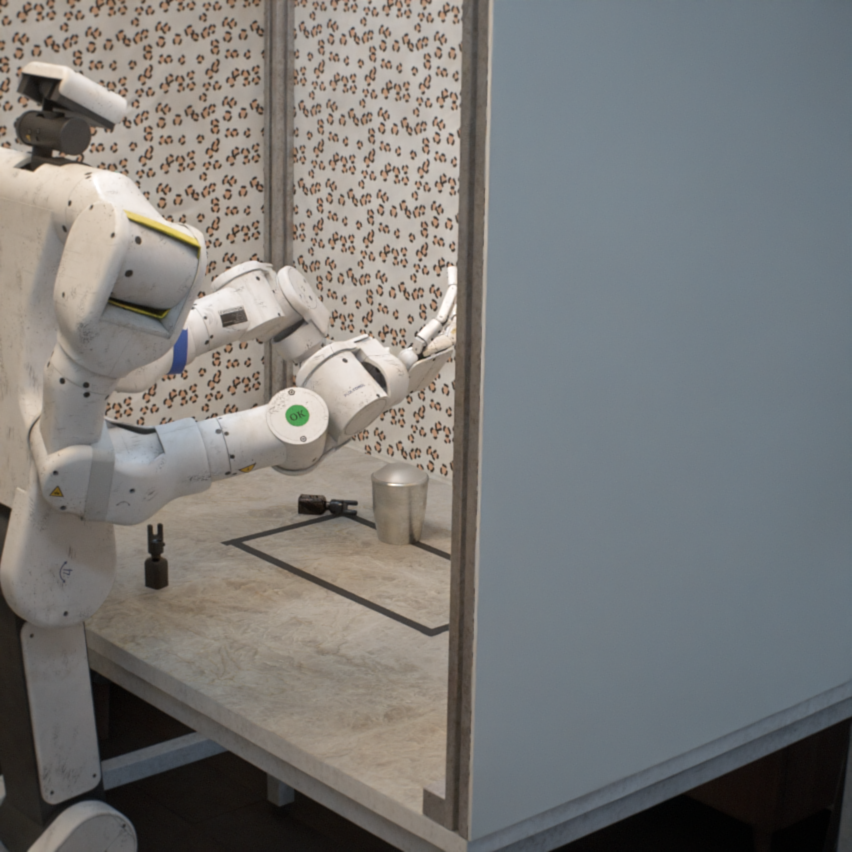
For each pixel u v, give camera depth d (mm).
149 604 2854
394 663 2668
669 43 2105
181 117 3444
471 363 2045
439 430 3404
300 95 3533
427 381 2610
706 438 2297
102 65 3311
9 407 2435
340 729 2465
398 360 2518
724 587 2386
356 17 3377
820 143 2317
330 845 3803
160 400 3556
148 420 3549
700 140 2173
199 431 2402
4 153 2477
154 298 2273
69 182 2329
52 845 2558
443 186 3285
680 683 2373
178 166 3464
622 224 2119
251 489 3367
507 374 2055
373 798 2312
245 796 3994
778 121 2256
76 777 2601
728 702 2448
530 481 2115
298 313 2951
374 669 2647
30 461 2406
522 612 2155
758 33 2198
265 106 3551
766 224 2282
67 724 2572
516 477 2100
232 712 2512
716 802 3633
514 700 2180
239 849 3777
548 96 2003
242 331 2869
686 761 2429
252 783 4051
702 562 2346
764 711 2505
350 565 3025
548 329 2080
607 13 2032
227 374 3643
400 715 2508
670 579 2313
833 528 2513
